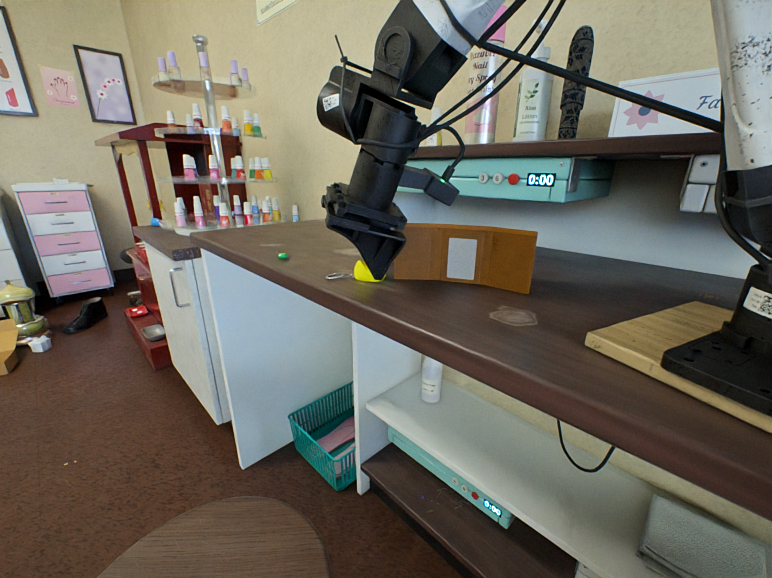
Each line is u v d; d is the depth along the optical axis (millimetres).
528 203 723
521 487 680
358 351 855
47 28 2265
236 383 1004
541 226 715
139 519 936
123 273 2870
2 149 2255
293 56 1192
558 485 685
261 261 586
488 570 718
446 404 919
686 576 509
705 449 200
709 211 366
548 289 462
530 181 489
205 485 1039
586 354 298
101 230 2707
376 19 905
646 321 330
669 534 565
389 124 361
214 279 889
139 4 2197
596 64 596
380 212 404
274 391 1105
